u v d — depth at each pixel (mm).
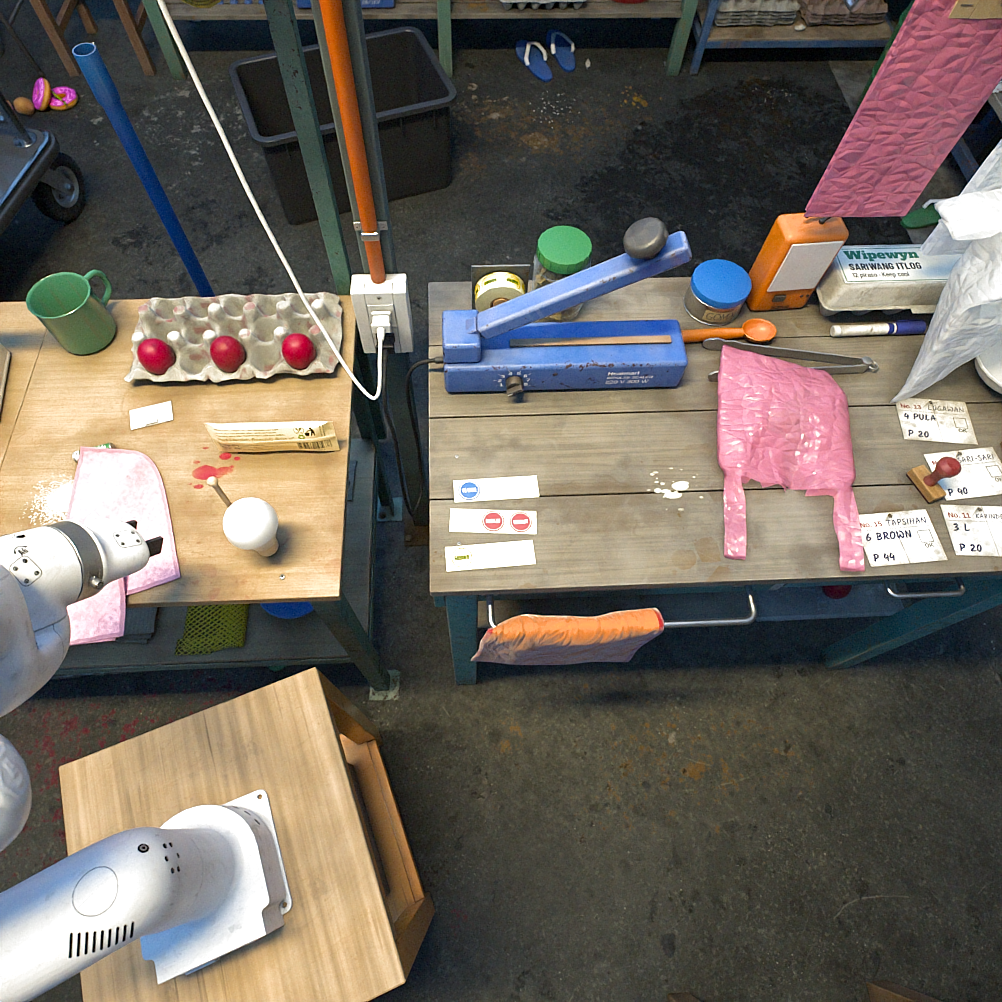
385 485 1504
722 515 866
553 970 1238
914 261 980
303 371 932
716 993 1227
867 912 1290
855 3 552
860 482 892
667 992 1226
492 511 860
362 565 1243
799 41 2435
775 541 850
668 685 1482
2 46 2507
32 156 1822
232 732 814
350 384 951
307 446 877
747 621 873
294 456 895
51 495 861
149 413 920
